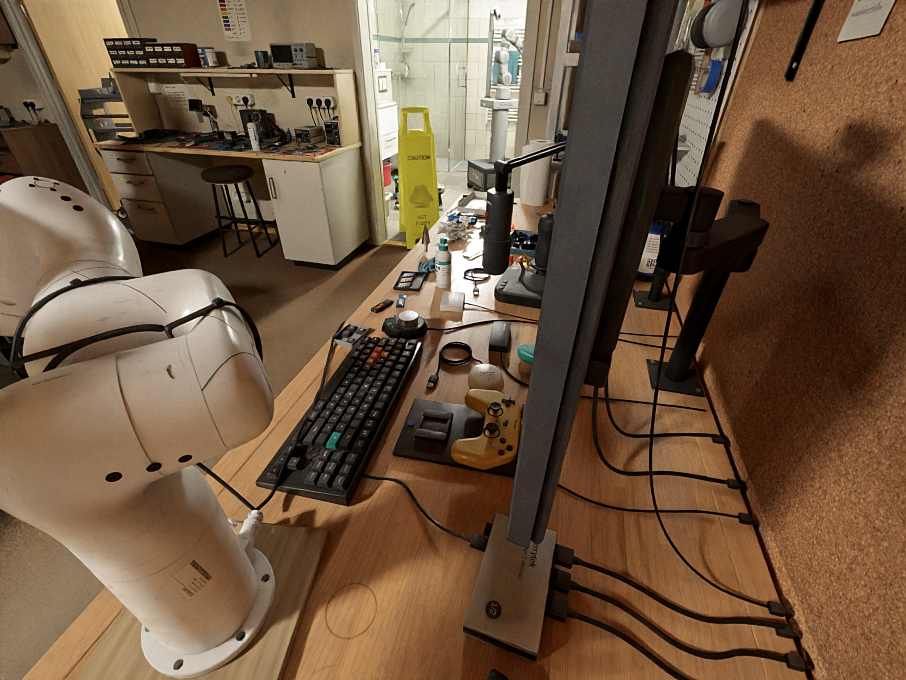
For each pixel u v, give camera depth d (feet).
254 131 8.023
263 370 1.033
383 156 14.421
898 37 1.391
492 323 3.033
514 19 16.519
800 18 2.068
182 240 10.023
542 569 1.474
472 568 1.571
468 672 1.301
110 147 8.849
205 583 1.153
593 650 1.353
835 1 1.788
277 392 5.970
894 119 1.356
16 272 1.330
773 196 2.072
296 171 8.075
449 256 3.341
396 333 2.813
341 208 8.976
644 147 0.722
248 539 1.501
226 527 1.236
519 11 16.354
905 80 1.334
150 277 1.164
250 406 0.956
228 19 8.668
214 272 9.280
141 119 9.809
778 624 1.378
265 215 11.138
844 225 1.522
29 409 0.783
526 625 1.326
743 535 1.687
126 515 0.924
